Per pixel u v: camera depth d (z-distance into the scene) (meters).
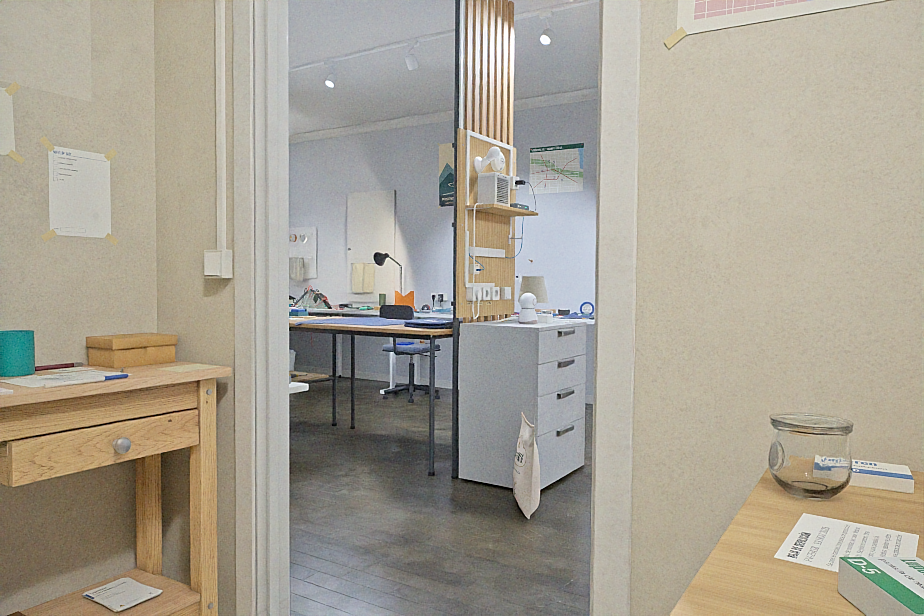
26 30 1.535
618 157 1.116
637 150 1.101
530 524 2.806
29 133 1.547
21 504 1.555
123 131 1.735
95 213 1.679
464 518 2.870
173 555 1.822
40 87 1.564
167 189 1.788
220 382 1.695
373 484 3.340
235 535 1.681
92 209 1.672
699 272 1.061
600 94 1.139
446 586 2.228
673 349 1.087
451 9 3.918
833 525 0.699
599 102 1.170
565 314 5.523
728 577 0.575
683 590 1.089
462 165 3.379
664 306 1.092
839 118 0.952
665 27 1.078
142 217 1.786
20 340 1.445
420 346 5.651
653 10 1.088
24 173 1.540
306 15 4.025
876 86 0.927
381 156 6.745
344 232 7.039
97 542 1.709
